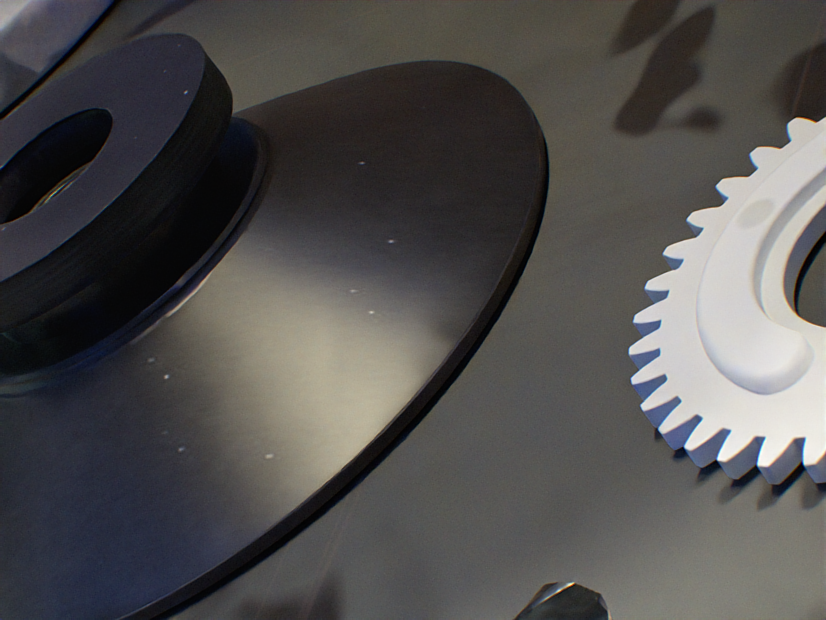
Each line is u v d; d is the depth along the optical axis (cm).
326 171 27.7
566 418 23.8
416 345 25.6
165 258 27.3
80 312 27.3
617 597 21.2
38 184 29.5
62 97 29.5
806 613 19.7
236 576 25.2
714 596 20.5
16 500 26.9
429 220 26.8
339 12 34.9
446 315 25.8
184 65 27.9
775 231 23.3
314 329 26.0
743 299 22.5
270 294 26.5
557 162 27.7
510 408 24.5
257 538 25.0
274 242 26.9
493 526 23.2
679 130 26.6
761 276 22.9
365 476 25.2
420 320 25.8
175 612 25.4
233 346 26.2
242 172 27.9
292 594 24.4
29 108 29.9
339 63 33.5
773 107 25.8
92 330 27.2
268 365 26.0
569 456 23.3
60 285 26.4
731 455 21.2
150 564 25.5
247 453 25.5
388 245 26.6
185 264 27.0
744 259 23.0
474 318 25.7
